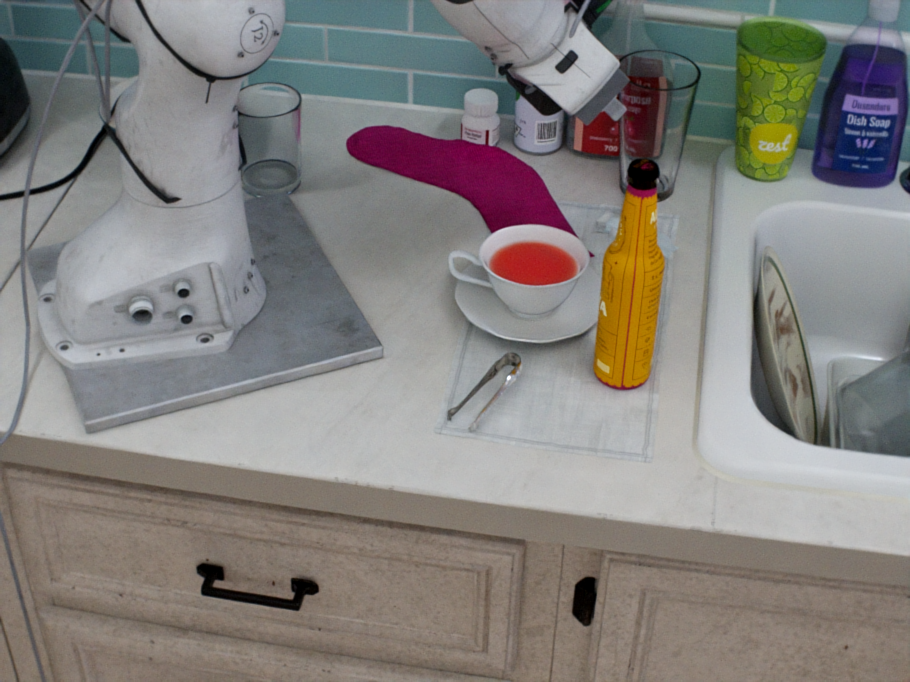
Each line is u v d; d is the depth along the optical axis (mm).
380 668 1500
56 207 1625
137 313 1387
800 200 1620
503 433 1347
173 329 1410
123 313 1384
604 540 1286
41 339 1440
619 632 1391
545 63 1297
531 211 1618
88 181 1659
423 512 1303
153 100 1265
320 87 1797
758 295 1487
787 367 1597
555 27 1278
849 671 1385
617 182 1674
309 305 1467
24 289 1386
